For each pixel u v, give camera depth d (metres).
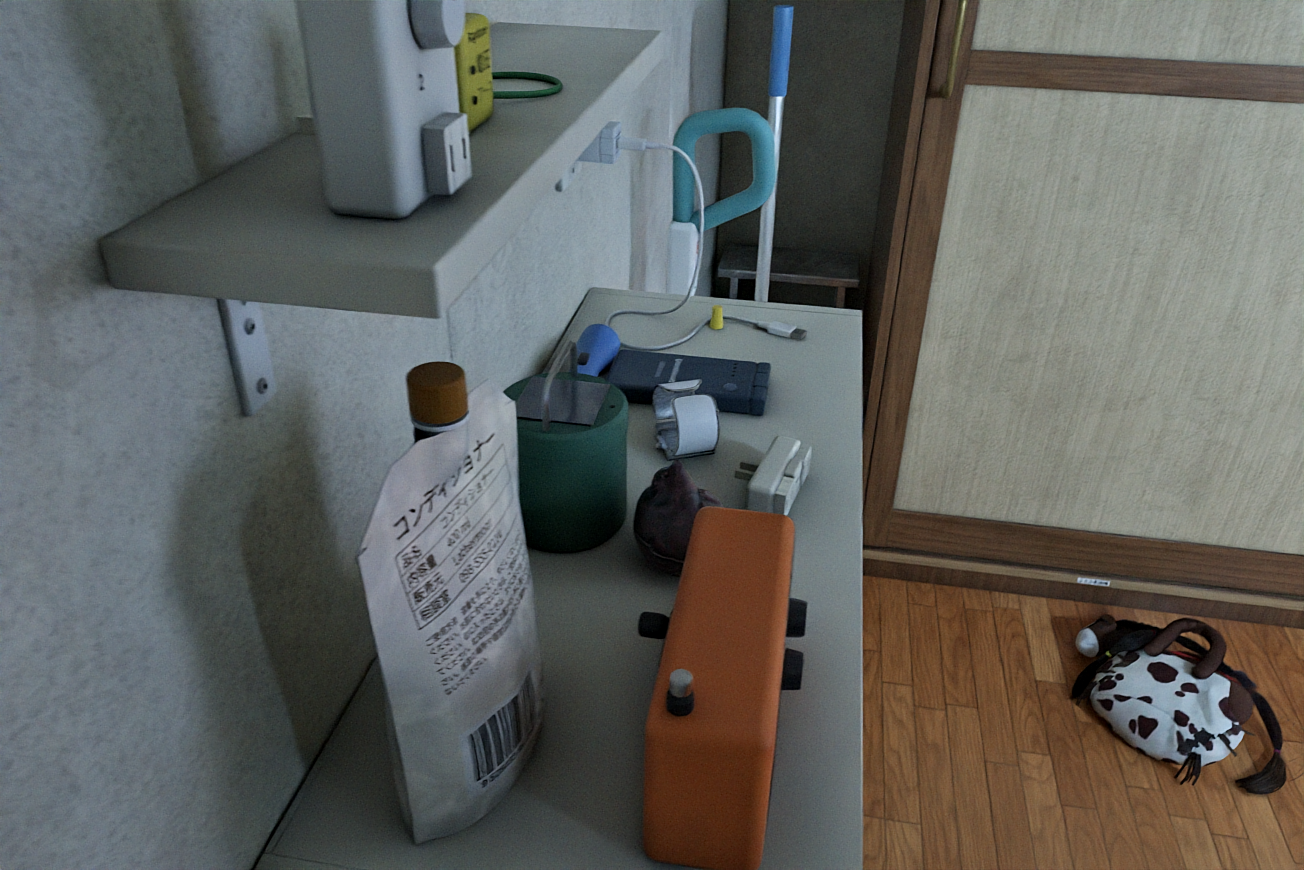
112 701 0.357
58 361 0.314
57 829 0.336
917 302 1.738
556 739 0.535
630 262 1.270
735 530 0.542
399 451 0.592
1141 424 1.790
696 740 0.423
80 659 0.338
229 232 0.330
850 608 0.628
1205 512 1.857
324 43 0.312
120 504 0.350
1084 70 1.510
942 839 1.533
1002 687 1.807
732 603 0.492
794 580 0.651
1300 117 1.498
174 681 0.393
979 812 1.577
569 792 0.506
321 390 0.488
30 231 0.297
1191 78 1.491
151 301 0.355
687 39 1.548
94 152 0.320
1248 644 1.915
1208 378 1.726
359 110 0.321
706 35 1.765
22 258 0.295
